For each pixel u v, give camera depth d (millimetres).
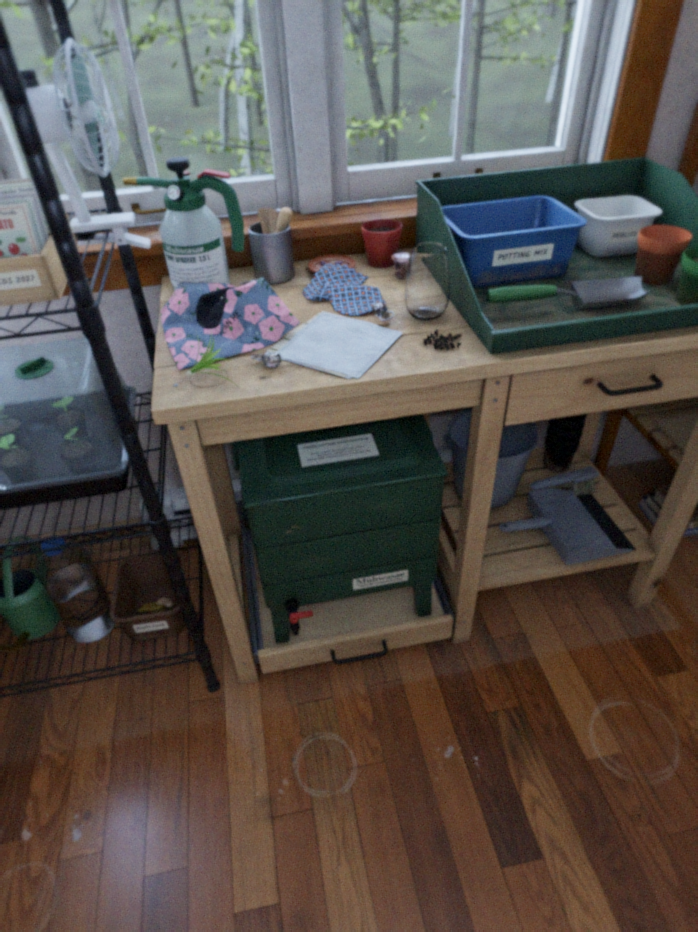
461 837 1191
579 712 1372
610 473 1971
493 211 1262
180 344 1055
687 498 1326
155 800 1267
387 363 1000
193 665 1504
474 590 1393
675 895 1105
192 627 1287
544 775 1272
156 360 1040
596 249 1263
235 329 1070
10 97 665
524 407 1080
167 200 1122
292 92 1195
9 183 893
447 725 1362
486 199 1294
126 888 1150
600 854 1159
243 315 1063
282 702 1420
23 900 1142
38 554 1451
